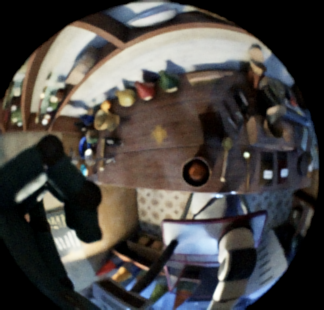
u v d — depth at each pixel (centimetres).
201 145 41.8
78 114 75.2
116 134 63.3
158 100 48.7
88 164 74.5
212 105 37.0
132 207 156.2
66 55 13.9
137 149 56.4
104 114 57.8
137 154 56.6
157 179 52.2
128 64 33.8
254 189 30.9
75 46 11.7
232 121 33.9
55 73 20.5
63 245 59.1
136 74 42.4
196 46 20.2
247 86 25.8
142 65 35.6
